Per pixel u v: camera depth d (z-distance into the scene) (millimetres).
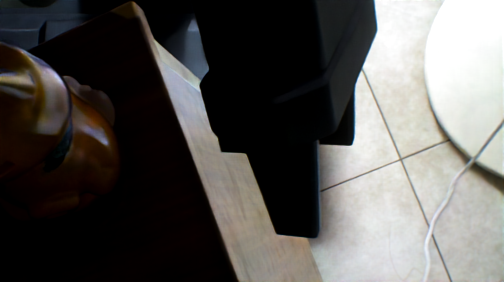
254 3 235
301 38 236
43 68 264
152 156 350
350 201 1073
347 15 270
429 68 1035
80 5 1041
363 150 1075
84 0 1040
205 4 244
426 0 1070
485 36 996
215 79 261
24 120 248
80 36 367
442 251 1029
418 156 1051
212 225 339
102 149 321
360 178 1072
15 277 364
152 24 984
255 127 246
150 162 350
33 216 315
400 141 1061
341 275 1065
